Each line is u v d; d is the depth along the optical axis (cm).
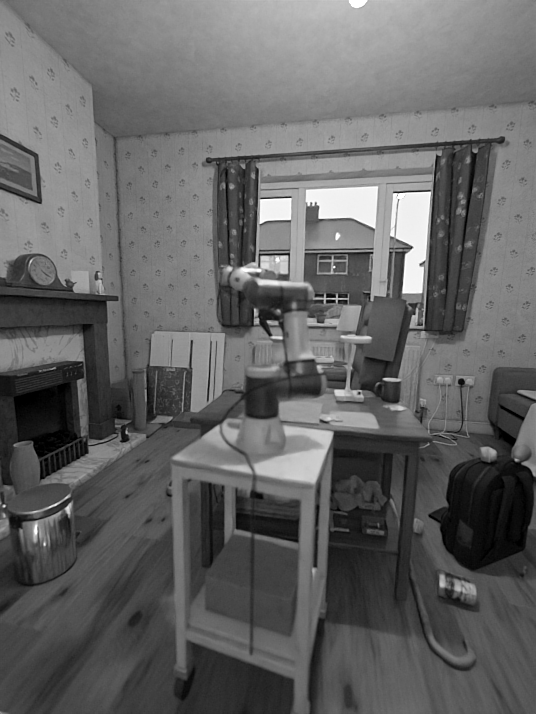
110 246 307.4
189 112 266.2
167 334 321.2
